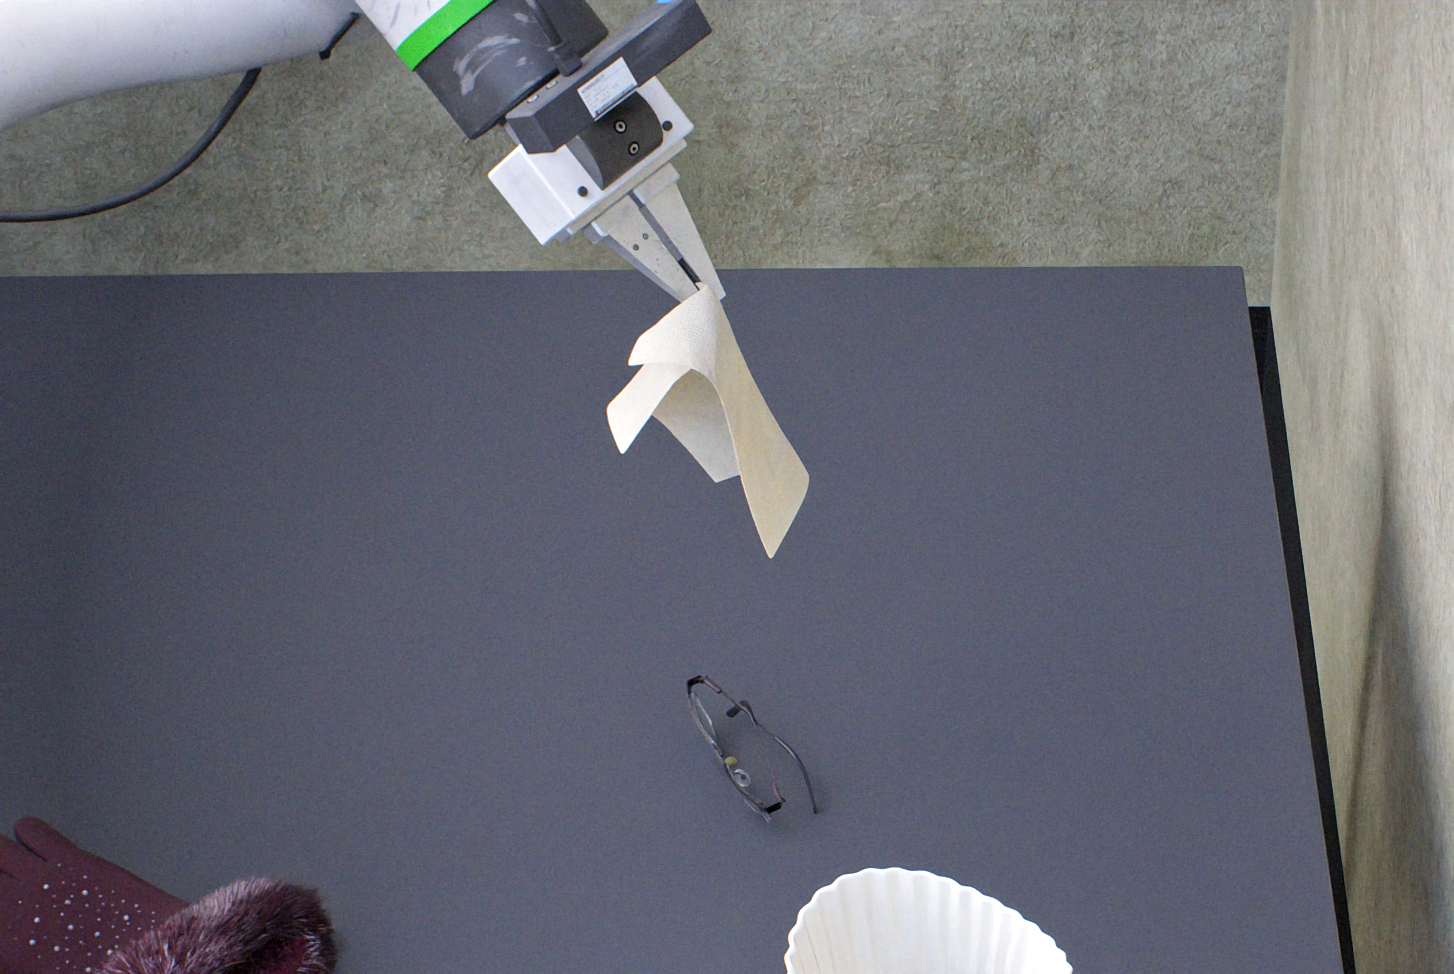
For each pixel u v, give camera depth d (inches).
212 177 159.26
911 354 122.51
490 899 104.51
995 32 156.80
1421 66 120.31
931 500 117.32
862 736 109.68
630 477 117.64
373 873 105.07
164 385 120.16
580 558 114.84
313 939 101.83
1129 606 114.11
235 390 120.09
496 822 106.66
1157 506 117.48
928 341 123.02
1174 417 120.64
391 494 116.69
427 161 159.30
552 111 88.80
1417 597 121.82
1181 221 162.79
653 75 90.25
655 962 103.04
